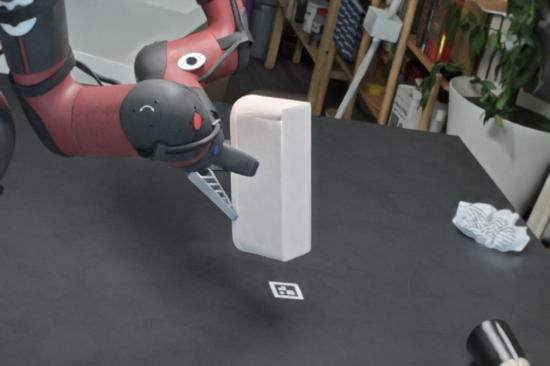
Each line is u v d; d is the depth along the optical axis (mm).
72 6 3925
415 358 1958
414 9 4205
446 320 2095
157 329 1872
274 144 1847
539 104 3876
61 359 1741
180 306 1949
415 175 2660
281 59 6198
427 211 2499
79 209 2176
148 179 2351
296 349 1907
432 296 2165
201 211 2276
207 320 1928
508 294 2235
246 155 1666
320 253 2225
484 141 3600
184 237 2167
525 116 3811
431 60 4070
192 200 2310
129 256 2061
